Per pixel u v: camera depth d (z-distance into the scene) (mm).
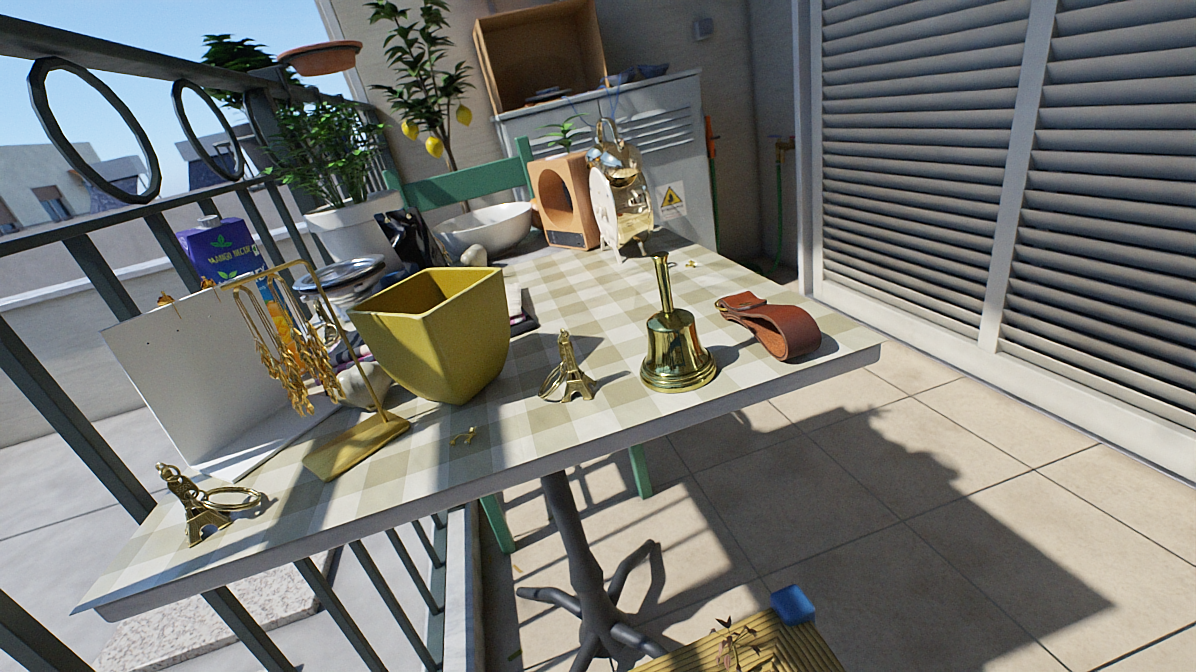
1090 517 949
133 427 2311
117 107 472
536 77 1957
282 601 1153
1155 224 916
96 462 338
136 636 1152
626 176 555
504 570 1131
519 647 961
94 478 1947
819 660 428
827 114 1641
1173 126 852
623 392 353
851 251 1715
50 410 318
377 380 397
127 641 1145
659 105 1703
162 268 2259
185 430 375
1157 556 862
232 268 436
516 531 1229
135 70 522
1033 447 1123
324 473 335
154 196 478
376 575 701
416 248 630
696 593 982
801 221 1904
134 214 428
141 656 1098
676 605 969
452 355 347
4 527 1764
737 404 336
